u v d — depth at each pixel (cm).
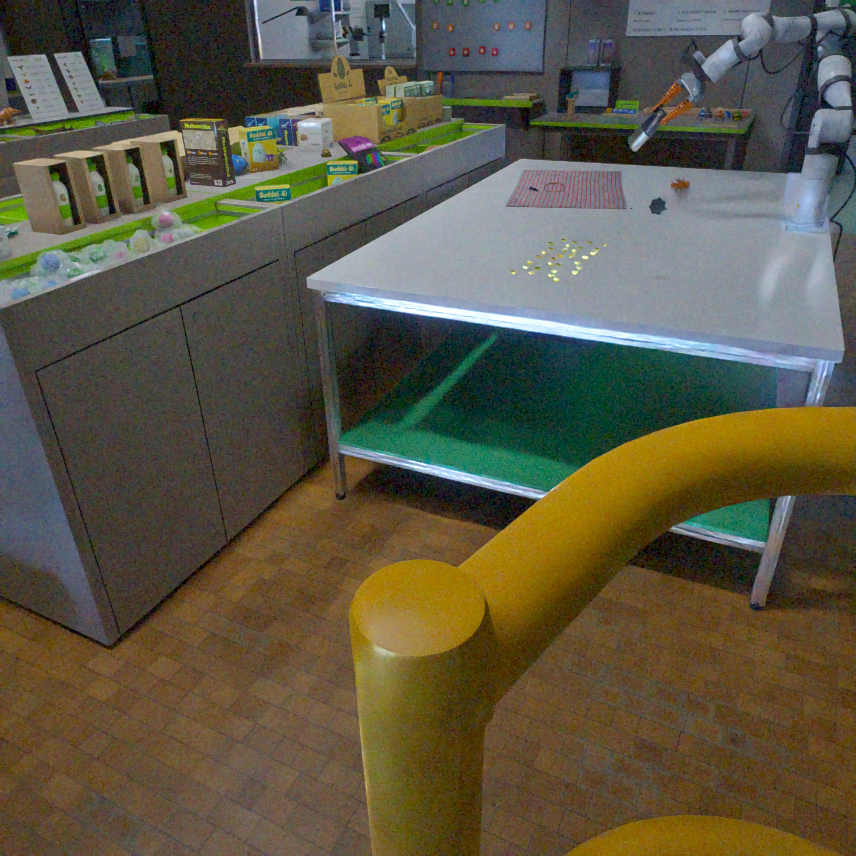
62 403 149.5
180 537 190.9
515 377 253.6
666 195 269.9
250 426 208.3
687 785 143.3
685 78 232.5
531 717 157.9
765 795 141.1
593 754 149.7
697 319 162.2
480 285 185.8
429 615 39.0
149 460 175.0
